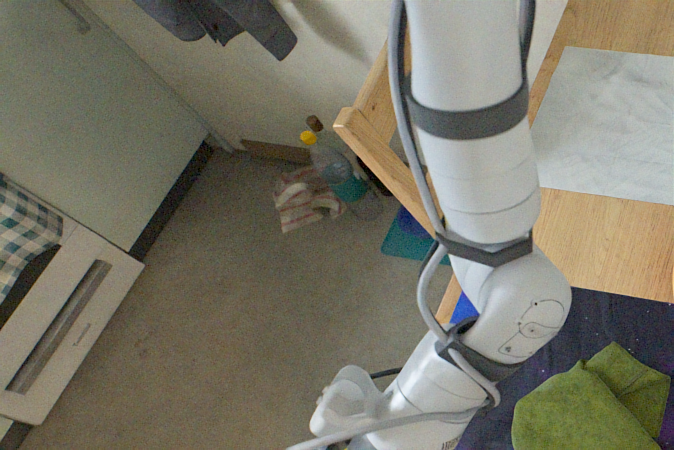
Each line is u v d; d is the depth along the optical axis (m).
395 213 1.826
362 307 1.696
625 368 0.730
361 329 1.666
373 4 1.304
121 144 1.655
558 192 0.866
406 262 1.748
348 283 1.734
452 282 0.817
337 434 0.441
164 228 1.880
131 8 1.497
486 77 0.340
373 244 1.785
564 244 0.828
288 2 1.356
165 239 1.861
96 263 1.632
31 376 1.512
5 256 1.384
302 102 1.682
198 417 1.596
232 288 1.762
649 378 0.718
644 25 0.995
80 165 1.568
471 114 0.348
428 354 0.478
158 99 1.730
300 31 1.431
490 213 0.401
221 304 1.742
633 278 0.796
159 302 1.763
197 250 1.832
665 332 0.758
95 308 1.661
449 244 0.439
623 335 0.761
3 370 1.473
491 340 0.458
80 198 1.581
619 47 0.978
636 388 0.717
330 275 1.751
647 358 0.745
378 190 1.870
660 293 0.783
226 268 1.794
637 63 0.959
